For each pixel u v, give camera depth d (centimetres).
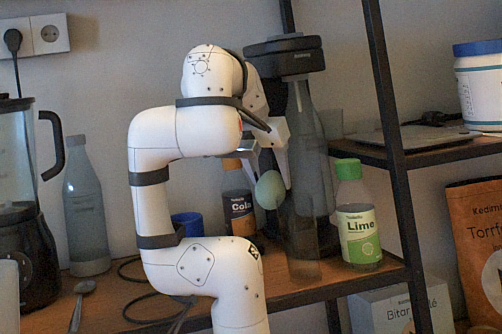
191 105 79.7
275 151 105.0
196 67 81.0
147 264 80.6
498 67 105.6
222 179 128.0
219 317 77.4
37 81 122.0
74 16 125.1
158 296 95.9
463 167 140.6
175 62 128.6
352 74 137.2
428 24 142.8
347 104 136.1
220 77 79.9
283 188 107.2
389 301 117.9
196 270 78.1
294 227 113.6
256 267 77.7
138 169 81.3
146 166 81.4
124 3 127.6
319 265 100.1
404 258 94.9
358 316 121.9
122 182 123.4
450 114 128.2
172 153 80.8
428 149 101.0
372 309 116.7
